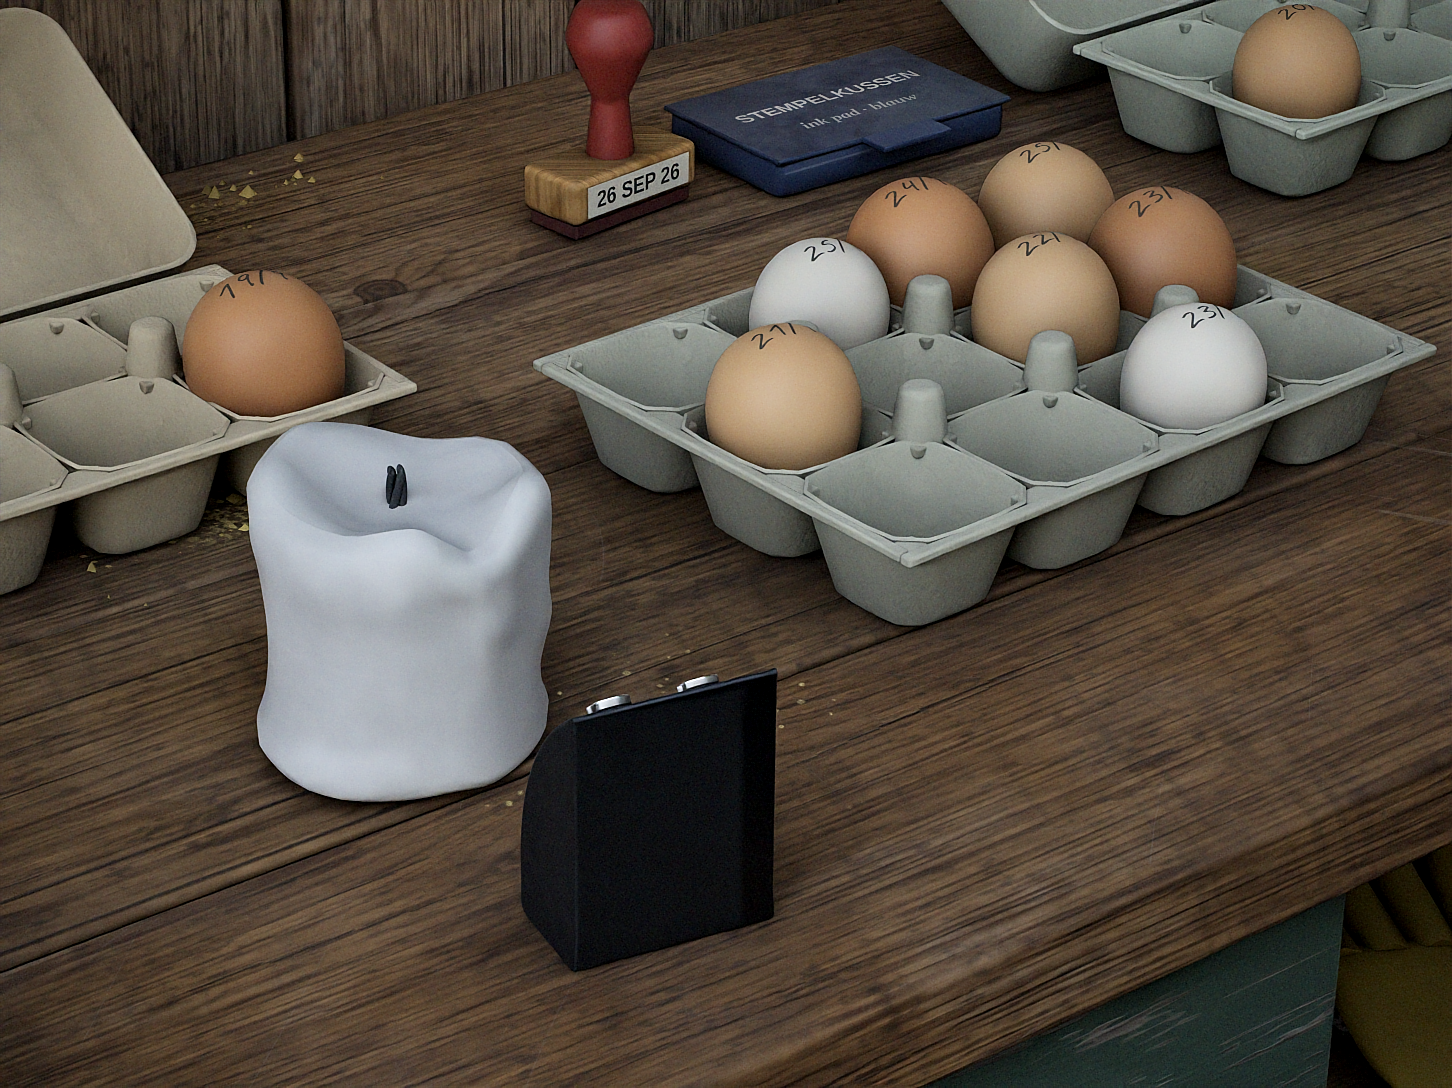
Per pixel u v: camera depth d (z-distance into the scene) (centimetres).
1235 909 90.1
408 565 87.3
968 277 109.2
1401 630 99.0
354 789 89.9
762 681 83.2
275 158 127.8
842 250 106.9
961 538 96.4
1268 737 94.0
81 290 109.3
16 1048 81.6
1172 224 108.3
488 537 88.7
